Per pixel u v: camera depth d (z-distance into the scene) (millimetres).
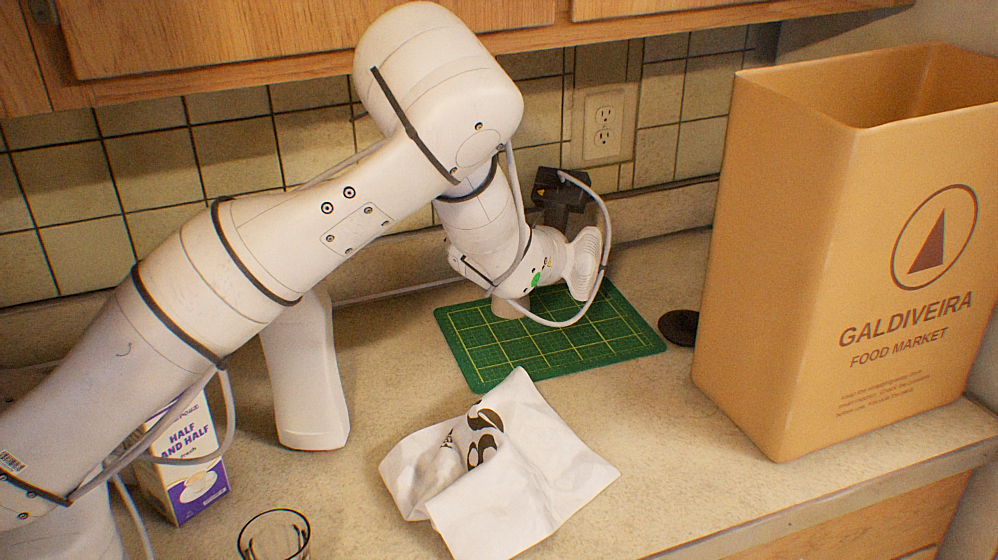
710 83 1336
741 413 1012
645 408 1063
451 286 1327
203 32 729
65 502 584
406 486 923
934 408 1052
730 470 965
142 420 579
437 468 920
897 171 790
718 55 1314
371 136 1171
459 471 928
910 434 1012
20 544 630
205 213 548
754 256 920
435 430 989
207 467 907
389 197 530
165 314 533
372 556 866
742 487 942
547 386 1105
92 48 703
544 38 868
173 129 1068
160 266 539
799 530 935
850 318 880
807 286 845
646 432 1024
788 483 946
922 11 1039
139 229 1118
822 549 1017
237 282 532
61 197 1058
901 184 802
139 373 547
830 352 896
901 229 837
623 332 1203
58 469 567
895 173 790
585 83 1252
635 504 923
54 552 629
